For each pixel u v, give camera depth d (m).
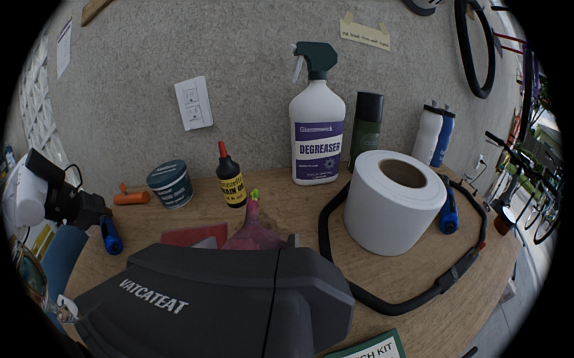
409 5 0.162
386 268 0.175
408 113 0.370
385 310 0.117
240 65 0.277
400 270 0.166
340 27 0.237
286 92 0.323
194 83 0.265
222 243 0.235
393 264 0.177
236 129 0.357
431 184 0.158
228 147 0.380
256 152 0.398
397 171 0.227
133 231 0.245
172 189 0.280
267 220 0.278
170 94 0.281
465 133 0.429
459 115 0.373
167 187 0.270
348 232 0.237
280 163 0.424
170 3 0.148
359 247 0.214
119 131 0.291
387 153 0.237
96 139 0.275
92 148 0.284
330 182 0.351
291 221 0.273
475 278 0.091
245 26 0.227
